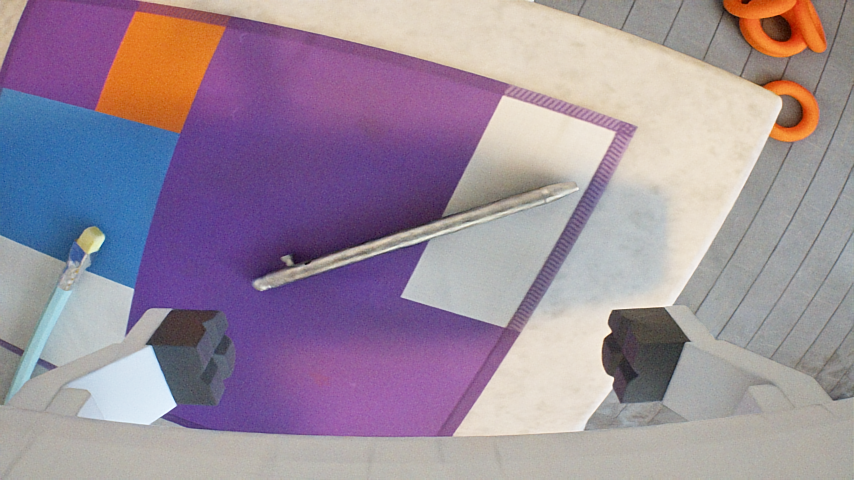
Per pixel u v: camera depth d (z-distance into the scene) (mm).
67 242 183
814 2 883
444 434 194
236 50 157
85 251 176
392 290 178
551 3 954
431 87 157
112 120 167
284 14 155
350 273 177
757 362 85
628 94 154
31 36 159
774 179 1020
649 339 96
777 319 1112
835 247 1048
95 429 59
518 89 155
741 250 1072
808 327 1112
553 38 151
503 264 172
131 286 186
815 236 1046
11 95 167
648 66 151
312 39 155
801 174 1009
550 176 162
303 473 55
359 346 185
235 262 179
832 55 917
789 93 936
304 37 155
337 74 158
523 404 190
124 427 61
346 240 174
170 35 157
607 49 151
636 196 164
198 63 159
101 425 61
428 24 153
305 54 156
